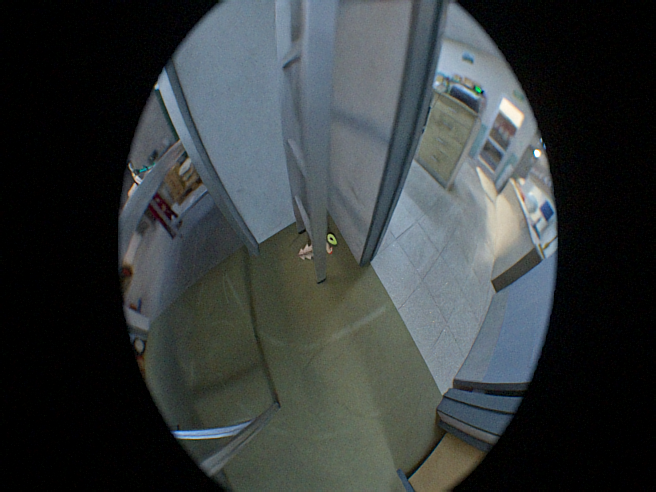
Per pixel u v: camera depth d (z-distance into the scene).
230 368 0.488
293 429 0.388
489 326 0.459
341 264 0.843
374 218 0.510
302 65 0.137
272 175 0.664
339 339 0.636
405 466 0.242
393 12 0.088
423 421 0.369
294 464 0.277
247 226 0.753
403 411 0.425
